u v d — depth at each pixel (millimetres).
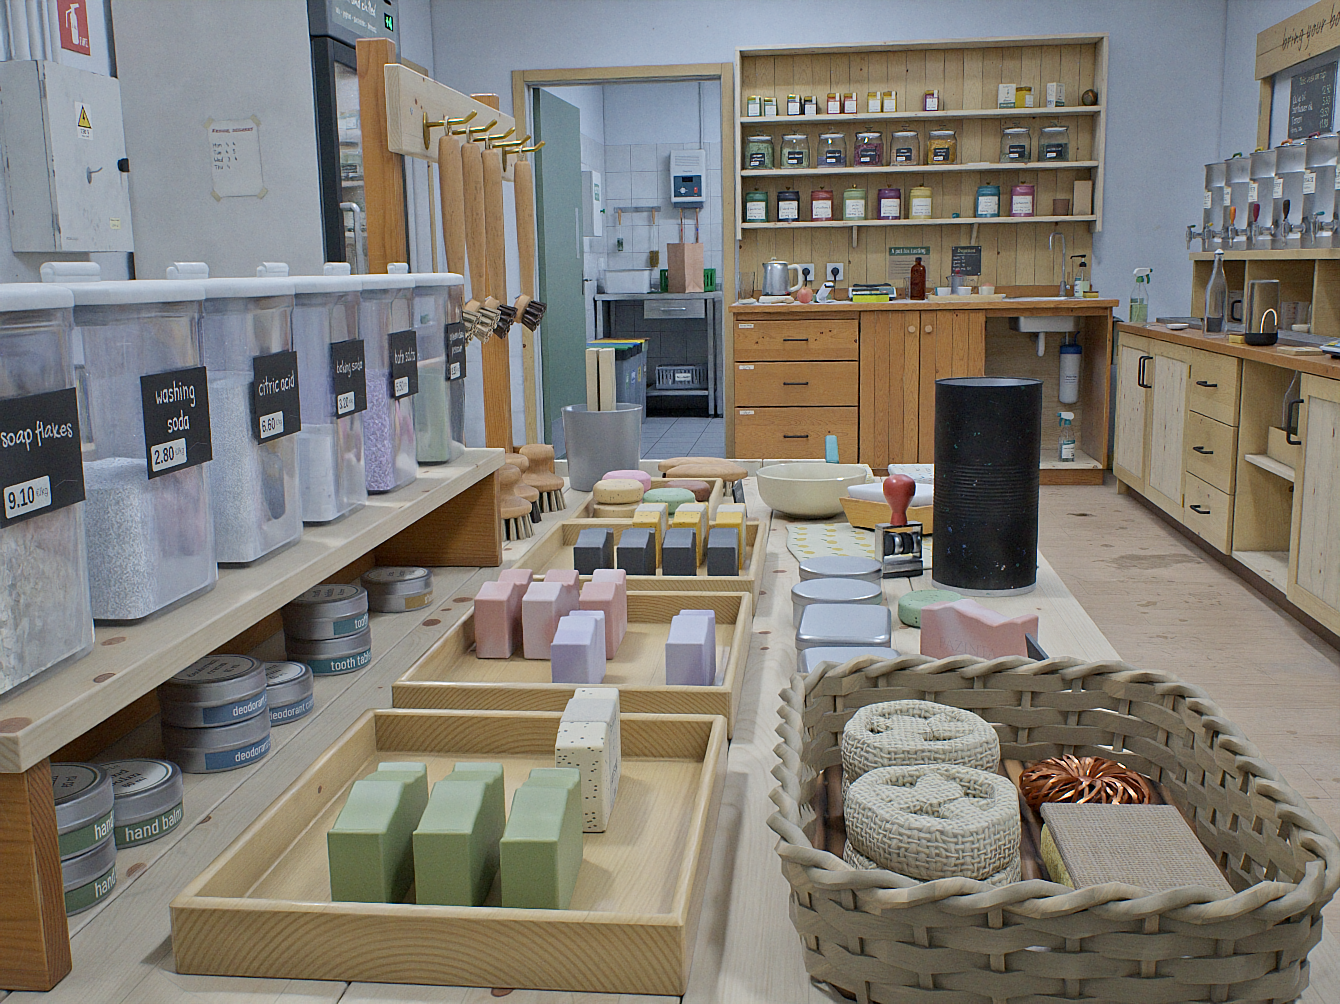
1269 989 540
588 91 9382
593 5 6859
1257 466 4442
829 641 1000
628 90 9972
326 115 3760
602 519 1526
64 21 3578
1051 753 829
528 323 1897
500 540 1430
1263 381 4391
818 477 1742
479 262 1609
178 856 731
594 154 9628
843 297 6965
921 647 1036
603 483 1627
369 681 1036
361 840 620
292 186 3805
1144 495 5641
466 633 1081
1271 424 4412
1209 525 4701
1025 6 6626
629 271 9632
